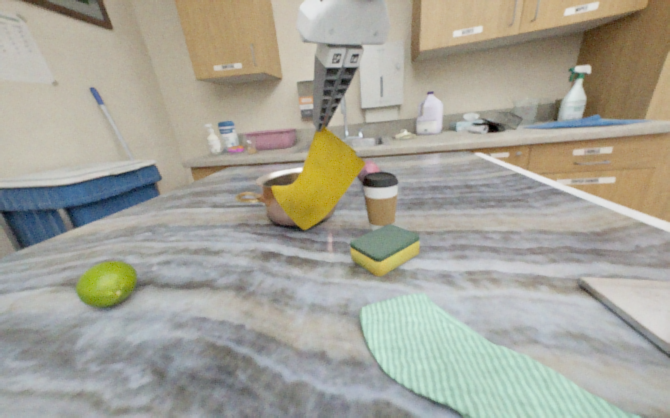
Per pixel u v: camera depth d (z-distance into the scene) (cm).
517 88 167.6
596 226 43.9
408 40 167.6
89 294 33.0
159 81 201.3
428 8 134.0
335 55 32.1
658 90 120.5
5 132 123.4
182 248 49.7
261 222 58.1
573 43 157.3
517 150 124.2
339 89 39.0
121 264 36.2
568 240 40.6
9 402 25.4
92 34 160.3
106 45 167.3
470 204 56.8
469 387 20.4
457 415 19.9
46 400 24.9
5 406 25.1
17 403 25.2
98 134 158.4
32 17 136.0
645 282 30.3
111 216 72.5
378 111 179.7
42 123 135.1
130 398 23.8
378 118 181.3
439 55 161.0
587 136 115.2
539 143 118.6
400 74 165.2
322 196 45.4
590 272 33.6
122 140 164.0
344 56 33.5
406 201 62.1
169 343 28.7
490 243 41.3
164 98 205.1
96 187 112.2
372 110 180.0
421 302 28.2
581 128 121.8
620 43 135.0
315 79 36.3
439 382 21.1
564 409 19.5
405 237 38.9
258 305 32.6
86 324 33.3
